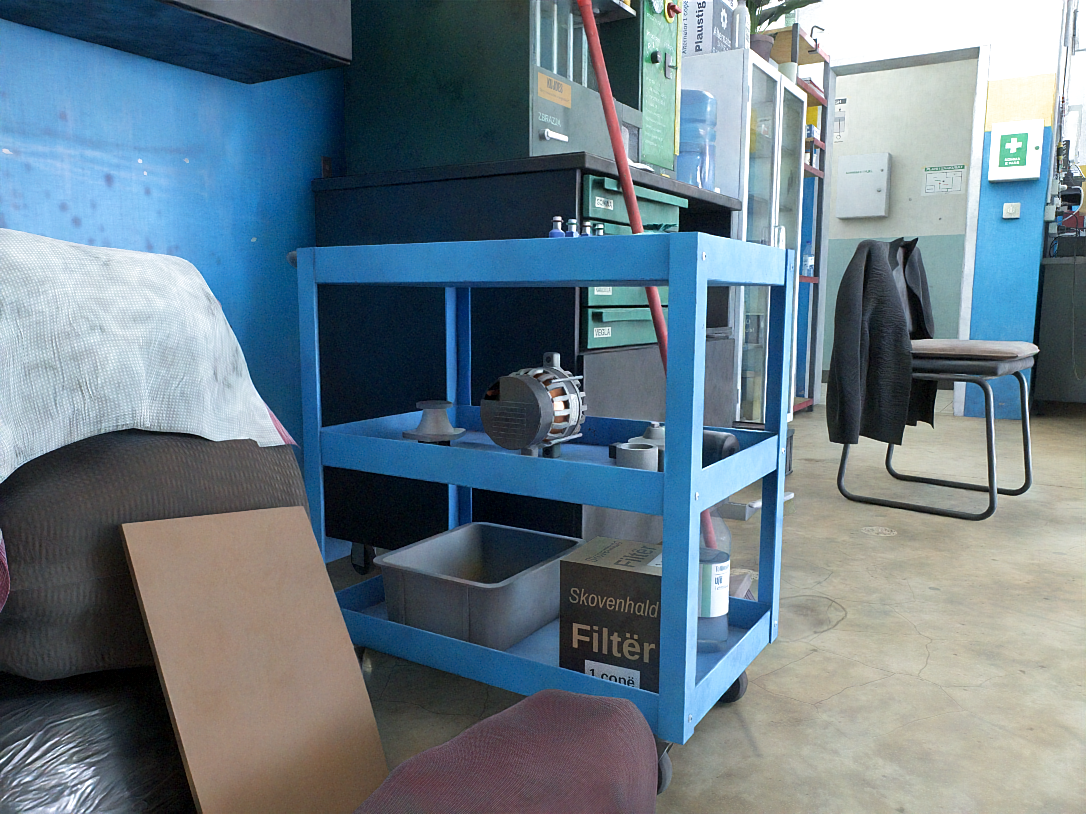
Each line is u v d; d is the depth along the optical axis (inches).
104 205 61.30
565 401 50.91
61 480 32.82
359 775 38.17
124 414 32.64
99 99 60.40
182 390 36.27
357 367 73.64
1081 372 188.27
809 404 195.28
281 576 37.56
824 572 80.82
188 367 36.54
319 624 38.53
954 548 88.88
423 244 45.90
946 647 63.43
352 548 79.28
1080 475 126.64
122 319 33.67
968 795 44.43
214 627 34.56
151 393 35.41
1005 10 178.03
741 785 45.25
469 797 30.95
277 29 57.99
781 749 48.90
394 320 70.75
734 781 45.63
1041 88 176.25
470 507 66.02
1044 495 113.43
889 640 64.69
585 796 32.04
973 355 99.10
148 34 57.61
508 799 30.95
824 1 196.71
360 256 48.44
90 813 30.94
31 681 33.83
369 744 39.02
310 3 60.26
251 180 72.03
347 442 50.73
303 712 36.78
